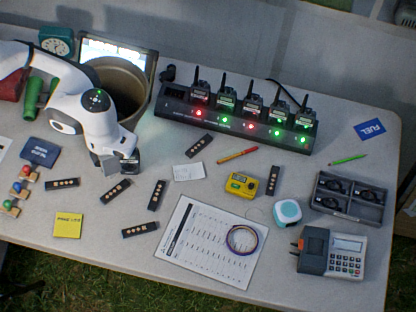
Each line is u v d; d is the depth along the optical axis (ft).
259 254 6.228
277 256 6.234
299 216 6.295
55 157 6.508
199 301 8.461
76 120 5.187
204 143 6.755
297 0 6.628
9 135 6.652
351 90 7.590
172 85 6.917
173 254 6.150
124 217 6.301
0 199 6.271
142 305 8.362
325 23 6.805
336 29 6.840
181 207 6.409
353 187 6.687
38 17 7.696
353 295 6.090
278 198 6.557
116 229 6.229
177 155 6.708
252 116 6.775
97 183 6.462
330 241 6.207
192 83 7.192
